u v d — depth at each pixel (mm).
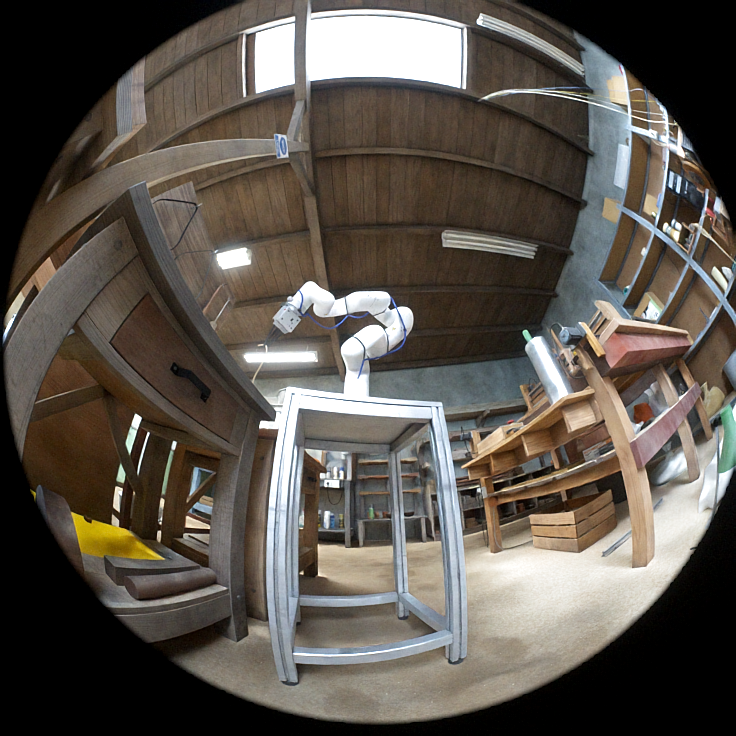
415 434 693
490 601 400
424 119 1283
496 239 2038
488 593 472
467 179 1772
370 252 2420
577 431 623
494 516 1173
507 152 1468
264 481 654
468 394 3732
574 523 572
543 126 1071
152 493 392
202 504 1839
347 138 1412
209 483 802
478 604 405
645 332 473
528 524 1493
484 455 1099
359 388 783
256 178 1552
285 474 397
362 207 1993
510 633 164
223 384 496
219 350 435
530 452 747
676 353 496
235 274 2351
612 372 509
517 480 2513
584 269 2162
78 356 146
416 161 1637
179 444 691
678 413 319
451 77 886
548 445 755
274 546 292
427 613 312
